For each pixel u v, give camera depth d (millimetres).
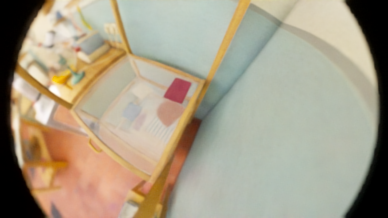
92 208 400
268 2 134
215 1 203
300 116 88
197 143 807
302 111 87
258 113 201
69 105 225
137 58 471
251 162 149
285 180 69
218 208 143
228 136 309
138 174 231
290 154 82
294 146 82
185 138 1208
